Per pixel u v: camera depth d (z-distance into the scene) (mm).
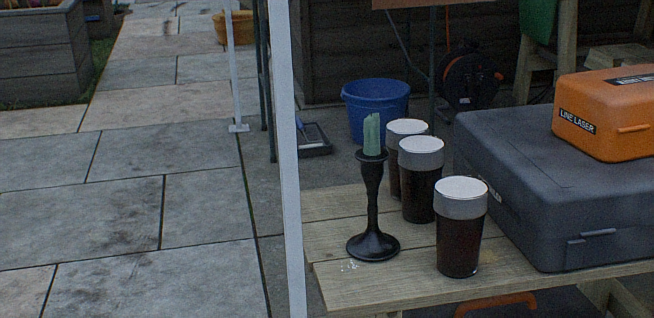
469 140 1310
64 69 3380
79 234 2189
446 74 2942
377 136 1078
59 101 3401
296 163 970
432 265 1118
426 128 1298
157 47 4446
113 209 2343
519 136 1253
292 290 1053
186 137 2946
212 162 2688
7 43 3277
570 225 1047
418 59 3300
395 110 2715
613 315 1572
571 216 1040
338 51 3201
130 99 3458
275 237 2132
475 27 3296
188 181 2533
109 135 2996
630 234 1079
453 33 3285
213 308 1798
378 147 1087
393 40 3236
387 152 1101
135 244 2120
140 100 3438
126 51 4373
